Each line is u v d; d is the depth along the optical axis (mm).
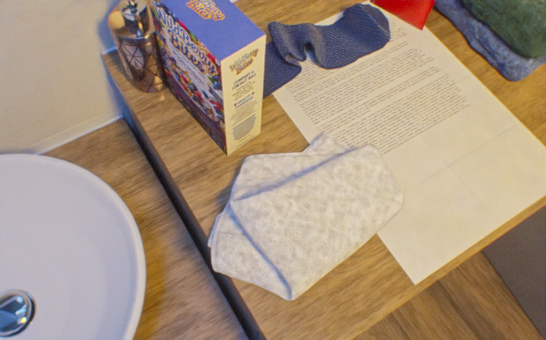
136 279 592
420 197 624
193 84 574
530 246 1315
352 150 601
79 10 631
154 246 745
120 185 792
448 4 745
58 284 687
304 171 605
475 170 647
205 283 722
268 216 518
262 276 542
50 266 697
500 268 1480
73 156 813
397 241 593
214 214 598
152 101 675
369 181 580
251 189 569
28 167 668
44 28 624
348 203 562
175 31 515
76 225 695
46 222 705
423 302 1459
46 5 599
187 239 753
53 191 683
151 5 529
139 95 678
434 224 607
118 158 815
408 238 596
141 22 580
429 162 649
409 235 598
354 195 569
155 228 759
